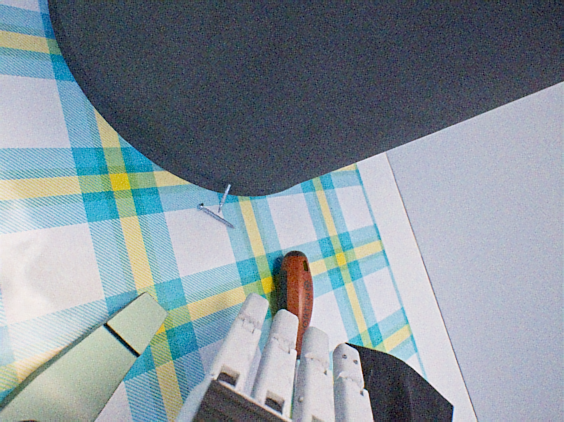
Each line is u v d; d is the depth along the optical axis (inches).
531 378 13.48
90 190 7.98
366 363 11.84
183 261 8.88
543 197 12.46
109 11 6.17
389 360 12.59
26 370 6.43
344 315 11.90
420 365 13.72
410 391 12.71
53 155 7.71
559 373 12.80
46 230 7.23
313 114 6.12
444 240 15.21
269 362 6.11
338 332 11.51
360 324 12.26
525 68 4.94
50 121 7.86
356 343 11.88
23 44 7.96
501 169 13.30
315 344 7.46
